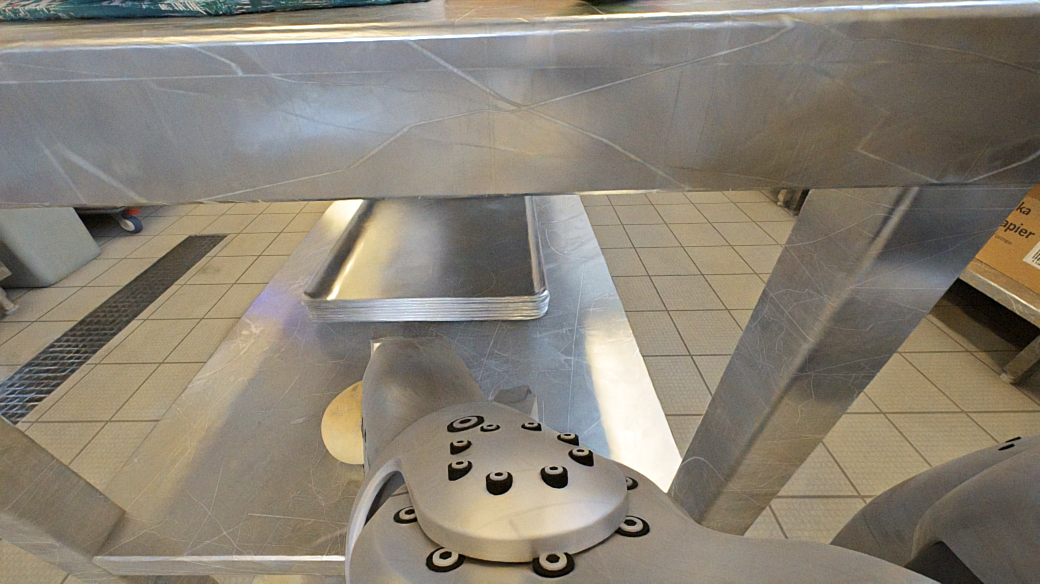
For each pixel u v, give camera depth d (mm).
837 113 90
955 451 895
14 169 100
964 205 125
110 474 911
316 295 526
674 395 1040
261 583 566
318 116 91
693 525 56
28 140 95
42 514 285
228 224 1917
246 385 457
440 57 84
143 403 1070
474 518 54
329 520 336
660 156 96
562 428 400
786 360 178
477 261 589
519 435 74
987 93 87
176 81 87
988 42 81
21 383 1148
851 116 90
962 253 136
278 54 84
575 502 56
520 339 505
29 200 105
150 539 329
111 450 960
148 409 1054
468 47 83
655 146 95
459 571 50
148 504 352
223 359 492
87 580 343
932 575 140
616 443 385
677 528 56
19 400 1100
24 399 1111
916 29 80
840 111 90
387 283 551
